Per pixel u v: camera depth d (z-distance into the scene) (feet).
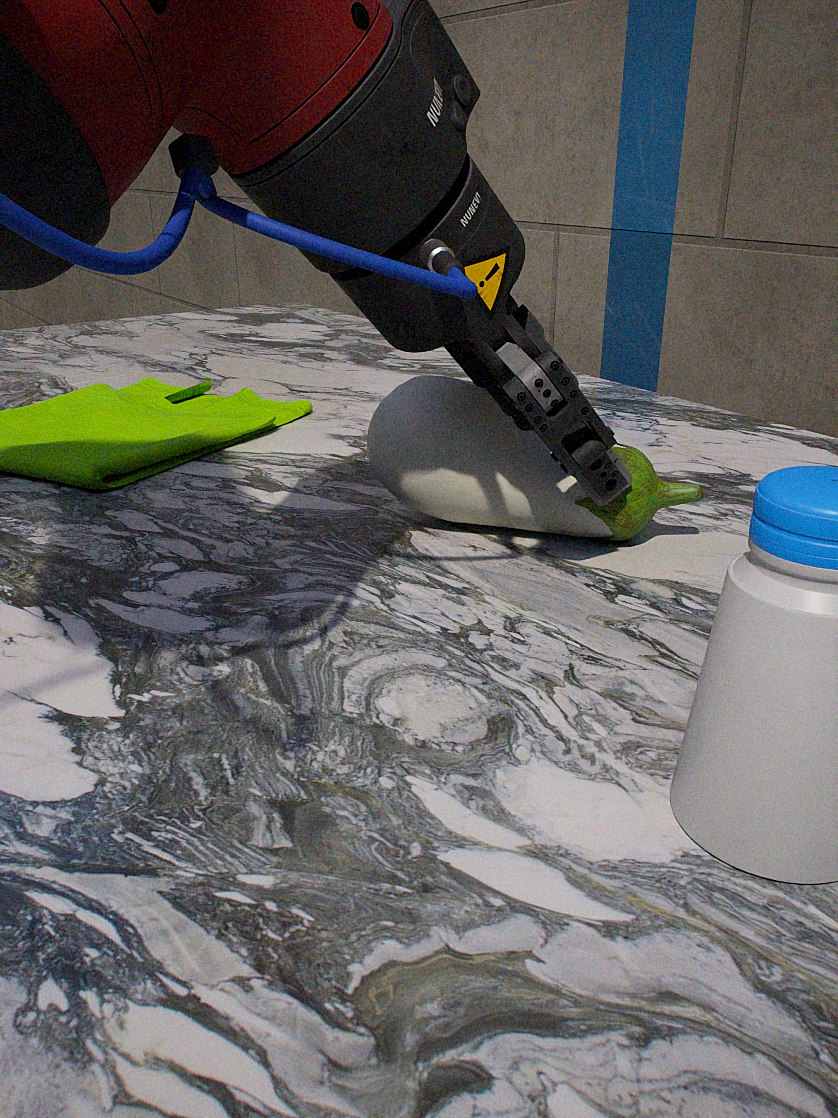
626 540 1.583
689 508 1.724
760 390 2.513
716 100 2.413
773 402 2.488
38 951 0.770
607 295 2.891
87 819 0.923
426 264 1.138
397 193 1.093
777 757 0.801
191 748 1.033
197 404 2.423
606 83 2.697
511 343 1.266
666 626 1.295
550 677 1.170
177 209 0.868
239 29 0.920
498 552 1.537
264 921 0.800
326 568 1.480
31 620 1.318
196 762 1.009
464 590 1.404
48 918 0.804
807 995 0.728
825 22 2.133
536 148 2.994
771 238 2.377
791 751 0.794
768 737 0.801
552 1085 0.658
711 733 0.849
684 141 2.524
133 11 0.766
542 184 3.010
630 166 2.697
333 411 2.382
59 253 0.701
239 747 1.034
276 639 1.264
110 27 0.744
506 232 1.223
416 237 1.159
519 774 0.988
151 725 1.075
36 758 1.017
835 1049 0.684
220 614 1.333
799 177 2.275
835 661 0.760
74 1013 0.715
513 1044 0.688
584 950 0.769
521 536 1.601
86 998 0.727
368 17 1.010
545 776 0.984
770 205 2.357
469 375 1.343
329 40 0.980
